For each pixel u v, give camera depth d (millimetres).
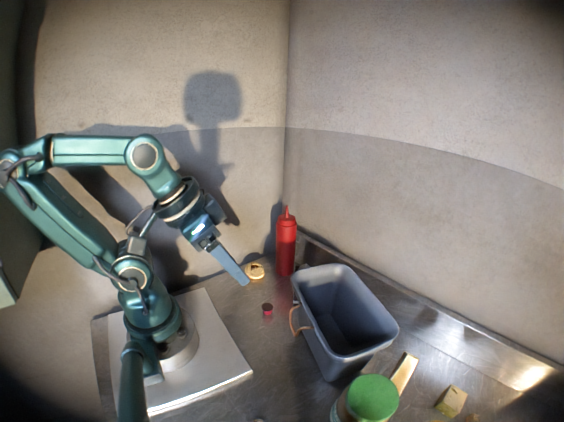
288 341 419
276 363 368
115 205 390
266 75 529
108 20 241
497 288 279
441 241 365
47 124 241
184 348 325
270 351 394
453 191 330
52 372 299
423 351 367
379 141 424
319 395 304
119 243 285
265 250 741
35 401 230
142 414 96
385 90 380
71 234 196
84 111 287
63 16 171
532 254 222
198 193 267
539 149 190
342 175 519
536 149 194
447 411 219
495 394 215
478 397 227
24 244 203
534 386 164
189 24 353
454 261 348
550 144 171
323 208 591
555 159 169
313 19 444
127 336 318
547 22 94
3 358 177
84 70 256
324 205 586
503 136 236
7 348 196
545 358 168
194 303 485
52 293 310
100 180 353
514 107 206
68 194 218
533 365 180
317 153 562
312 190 607
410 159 382
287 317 483
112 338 341
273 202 696
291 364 367
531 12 109
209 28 385
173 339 335
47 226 172
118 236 410
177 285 552
